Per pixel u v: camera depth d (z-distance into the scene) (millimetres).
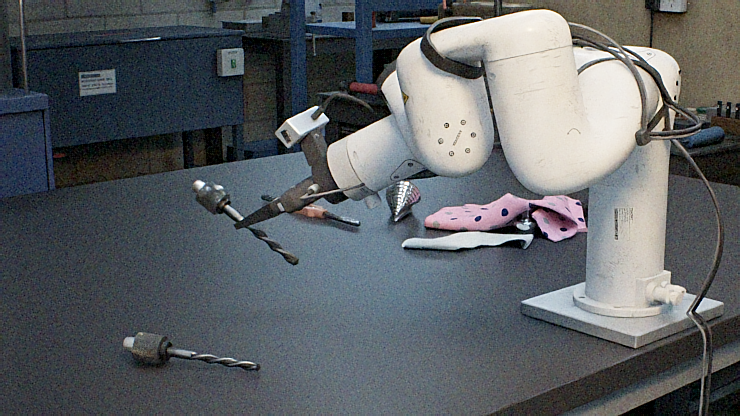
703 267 1647
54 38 4817
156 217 1875
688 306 1411
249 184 2141
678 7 3244
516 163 1065
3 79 2138
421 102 1112
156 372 1200
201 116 5167
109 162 5502
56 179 5311
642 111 1099
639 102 1106
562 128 1047
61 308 1400
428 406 1133
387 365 1240
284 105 5315
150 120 4978
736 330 1442
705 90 3278
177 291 1481
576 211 1881
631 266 1362
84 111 4735
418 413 1115
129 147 5567
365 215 1915
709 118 3003
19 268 1567
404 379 1202
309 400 1140
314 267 1605
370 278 1558
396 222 1871
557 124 1045
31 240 1716
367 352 1278
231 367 1221
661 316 1371
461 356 1273
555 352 1292
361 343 1306
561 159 1051
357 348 1290
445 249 1703
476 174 2272
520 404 1154
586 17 3524
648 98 1136
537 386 1191
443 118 1111
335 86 6436
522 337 1339
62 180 5336
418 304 1451
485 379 1207
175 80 5029
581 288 1441
